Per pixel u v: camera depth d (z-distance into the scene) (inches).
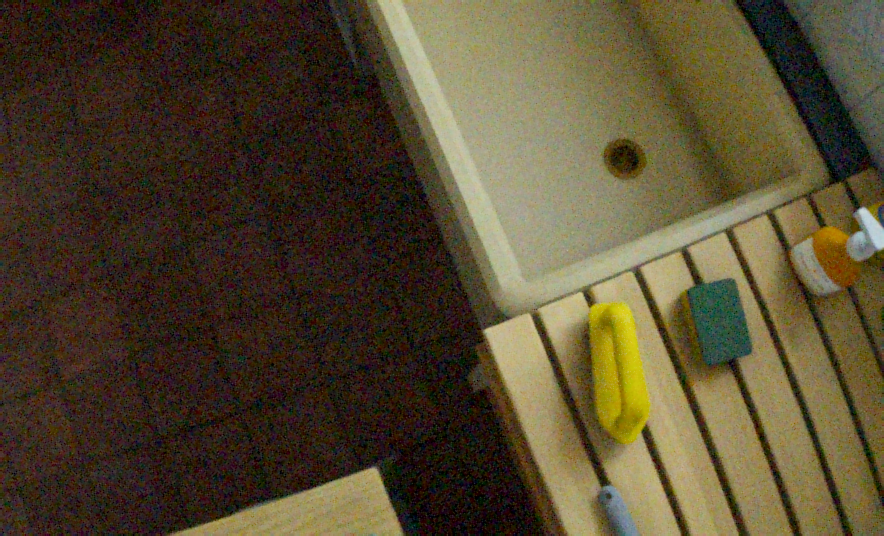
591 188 42.89
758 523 29.25
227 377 65.64
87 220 69.18
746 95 37.01
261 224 69.17
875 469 29.96
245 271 68.04
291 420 64.69
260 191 70.06
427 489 63.28
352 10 45.65
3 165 70.78
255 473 63.43
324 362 66.03
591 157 43.37
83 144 71.25
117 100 72.47
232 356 66.06
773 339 32.10
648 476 29.86
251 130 71.55
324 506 33.20
